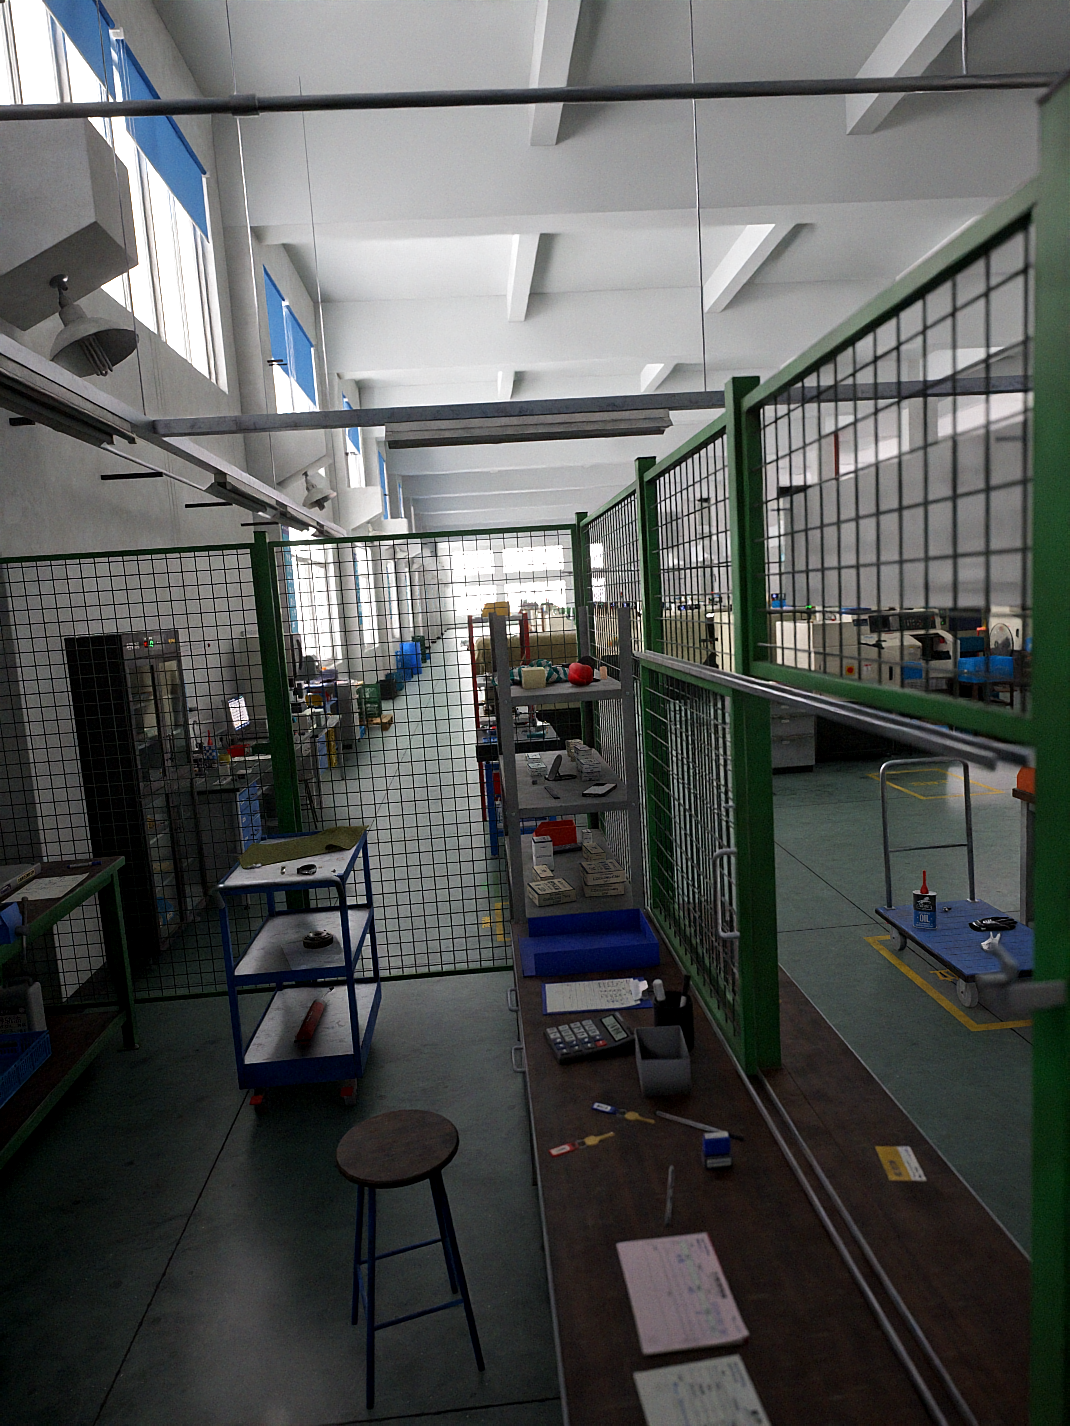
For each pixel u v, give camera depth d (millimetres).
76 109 1718
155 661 5049
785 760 8777
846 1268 1219
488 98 1768
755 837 1677
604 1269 1246
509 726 2684
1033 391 770
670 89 1787
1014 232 808
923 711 1002
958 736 898
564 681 3017
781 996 2036
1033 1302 847
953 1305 1146
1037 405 746
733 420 1580
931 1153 1450
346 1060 3332
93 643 4583
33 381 2735
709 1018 1934
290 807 4029
